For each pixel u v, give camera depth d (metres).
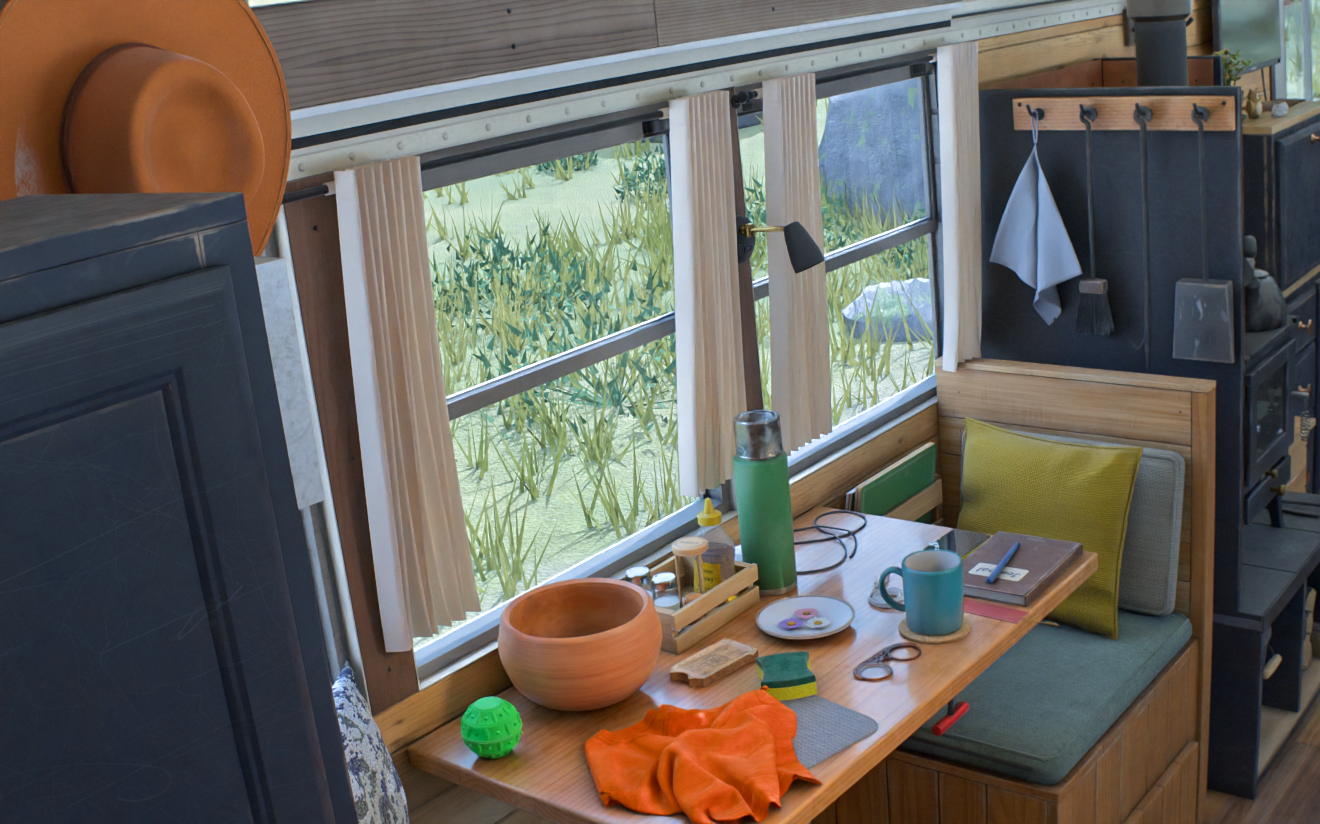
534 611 2.002
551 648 1.834
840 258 2.615
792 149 2.294
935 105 2.793
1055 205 2.651
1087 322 2.678
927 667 1.921
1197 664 2.611
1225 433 2.617
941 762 2.308
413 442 1.773
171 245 0.911
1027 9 2.977
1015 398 2.719
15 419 0.822
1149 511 2.540
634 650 1.855
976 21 2.812
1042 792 2.193
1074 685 2.361
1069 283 2.742
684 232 2.124
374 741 1.708
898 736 1.787
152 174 1.307
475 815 1.989
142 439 0.897
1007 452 2.615
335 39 1.640
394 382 1.758
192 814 0.950
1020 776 2.215
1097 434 2.633
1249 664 2.706
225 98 1.353
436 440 1.813
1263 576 2.826
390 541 1.771
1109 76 3.202
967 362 2.768
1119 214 2.636
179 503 0.922
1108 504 2.477
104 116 1.295
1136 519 2.557
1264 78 4.210
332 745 1.051
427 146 1.806
